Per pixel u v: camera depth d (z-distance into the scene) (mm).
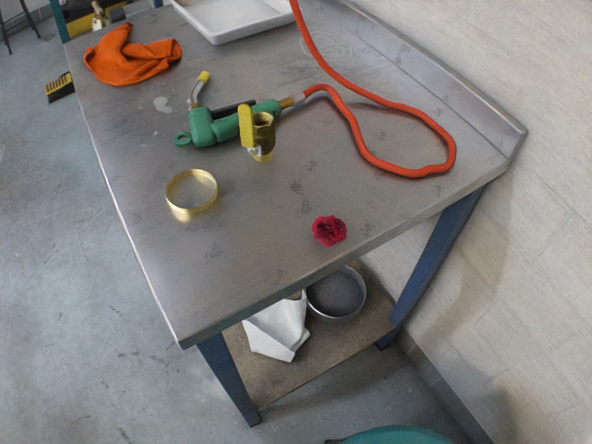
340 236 513
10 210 1622
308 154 598
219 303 463
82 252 1516
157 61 718
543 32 461
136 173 571
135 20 848
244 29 764
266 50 758
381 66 738
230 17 835
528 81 527
